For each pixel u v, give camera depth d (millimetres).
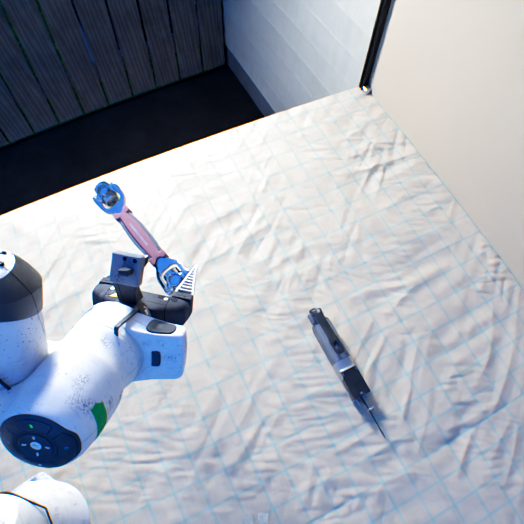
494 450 842
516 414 874
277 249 1035
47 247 1024
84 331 444
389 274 1012
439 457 837
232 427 857
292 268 1014
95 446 833
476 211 1055
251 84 2362
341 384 899
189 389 888
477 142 961
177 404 874
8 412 351
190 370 905
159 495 797
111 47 2093
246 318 958
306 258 1026
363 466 829
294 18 1624
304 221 1071
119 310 481
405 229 1067
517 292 999
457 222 1080
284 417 868
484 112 905
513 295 995
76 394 373
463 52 888
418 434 856
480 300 988
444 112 1021
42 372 384
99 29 1981
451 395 891
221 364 912
